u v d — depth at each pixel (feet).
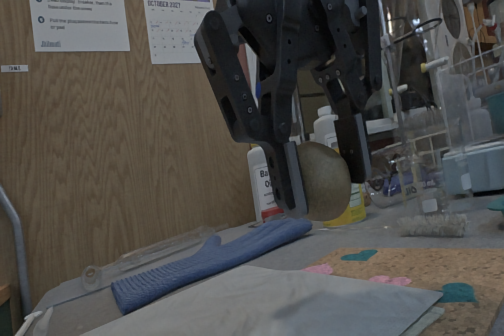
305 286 0.846
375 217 1.628
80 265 2.290
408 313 0.574
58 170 2.287
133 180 2.543
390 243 1.111
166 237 2.625
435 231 1.066
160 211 2.624
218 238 1.893
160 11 2.815
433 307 0.586
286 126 0.579
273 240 1.482
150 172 2.618
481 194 1.514
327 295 0.750
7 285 2.013
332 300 0.715
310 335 0.588
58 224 2.250
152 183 2.616
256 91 0.654
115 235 2.431
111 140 2.493
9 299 2.065
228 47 0.536
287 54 0.569
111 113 2.515
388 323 0.559
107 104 2.507
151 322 0.902
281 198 0.609
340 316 0.631
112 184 2.461
